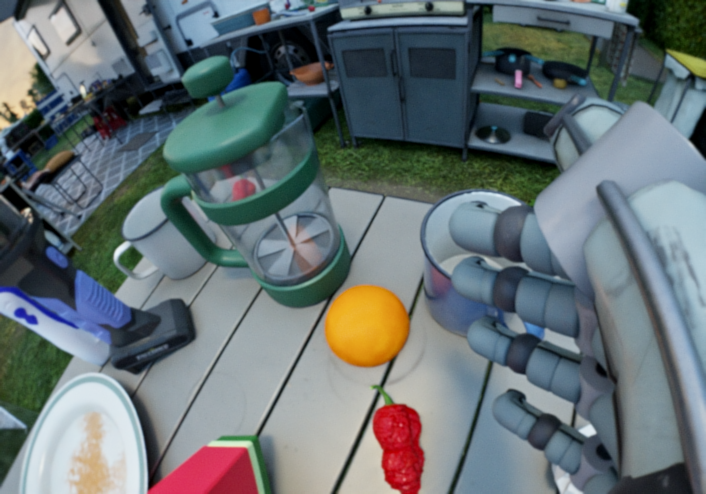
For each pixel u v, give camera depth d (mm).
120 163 2486
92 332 196
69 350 219
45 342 1194
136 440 188
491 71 1208
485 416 186
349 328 215
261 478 164
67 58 2787
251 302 283
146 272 306
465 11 966
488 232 66
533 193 1221
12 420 492
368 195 345
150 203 309
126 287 328
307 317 261
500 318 194
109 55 2521
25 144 3944
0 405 535
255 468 160
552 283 66
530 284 69
